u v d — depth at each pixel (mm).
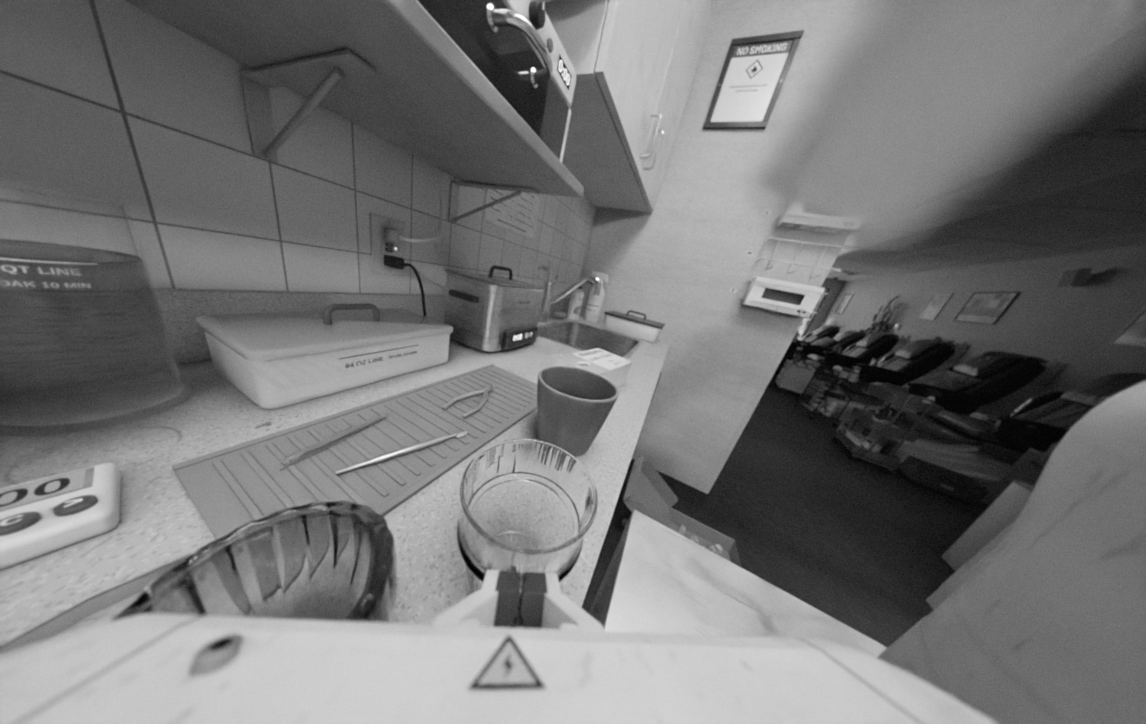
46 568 148
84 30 242
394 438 294
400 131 394
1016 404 3248
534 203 907
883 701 56
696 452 1443
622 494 1459
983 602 99
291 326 346
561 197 1049
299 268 427
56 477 176
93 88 253
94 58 249
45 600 137
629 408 506
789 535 1434
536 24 338
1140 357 2526
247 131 339
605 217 1387
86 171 262
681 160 1189
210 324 303
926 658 108
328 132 405
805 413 3529
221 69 308
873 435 2785
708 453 1416
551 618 89
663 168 1142
